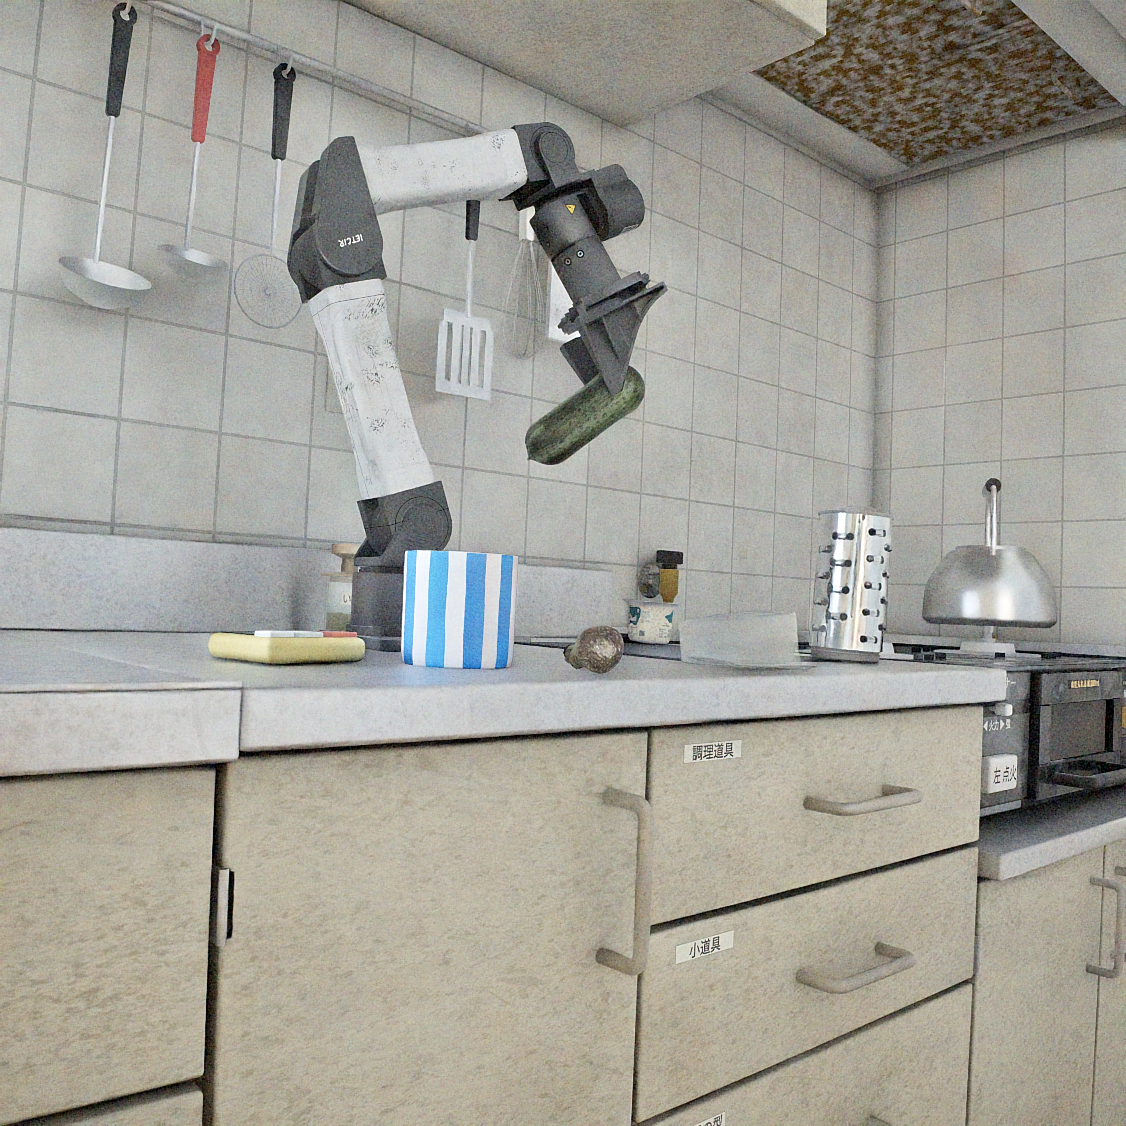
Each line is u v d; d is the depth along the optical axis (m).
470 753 0.619
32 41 0.978
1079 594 1.641
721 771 0.772
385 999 0.579
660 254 1.563
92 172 1.017
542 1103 0.655
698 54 1.296
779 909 0.819
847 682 0.843
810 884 0.848
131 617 1.027
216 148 1.103
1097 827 1.188
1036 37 1.428
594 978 0.685
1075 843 1.145
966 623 1.507
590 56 1.313
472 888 0.620
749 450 1.700
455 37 1.280
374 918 0.575
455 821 0.612
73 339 1.006
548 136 1.034
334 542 1.198
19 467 0.973
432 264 1.289
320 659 0.682
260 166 1.137
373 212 0.929
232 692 0.499
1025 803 1.213
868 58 1.517
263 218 1.140
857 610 1.025
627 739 0.707
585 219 1.070
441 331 1.233
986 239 1.796
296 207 0.977
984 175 1.804
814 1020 0.851
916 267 1.897
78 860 0.470
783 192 1.768
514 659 0.852
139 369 1.049
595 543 1.471
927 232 1.884
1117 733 1.359
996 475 1.759
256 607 1.115
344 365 0.942
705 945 0.759
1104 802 1.347
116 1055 0.479
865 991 0.901
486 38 1.280
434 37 1.281
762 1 1.176
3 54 0.960
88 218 1.015
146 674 0.551
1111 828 1.215
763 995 0.805
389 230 1.248
